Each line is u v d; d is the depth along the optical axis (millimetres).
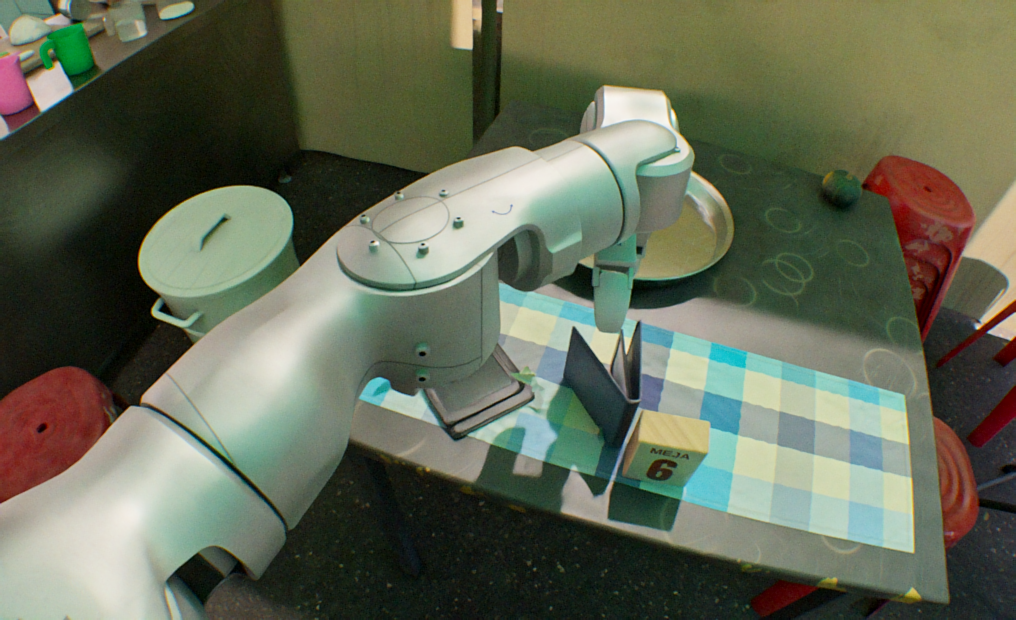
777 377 632
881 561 469
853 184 852
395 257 203
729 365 643
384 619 1056
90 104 1074
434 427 575
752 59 1413
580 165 256
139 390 1394
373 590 1099
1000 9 1036
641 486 536
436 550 1174
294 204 1974
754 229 822
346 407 189
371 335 207
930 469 541
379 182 2077
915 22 1142
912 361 653
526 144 947
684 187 288
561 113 1028
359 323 202
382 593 1096
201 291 1094
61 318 1137
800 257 784
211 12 1327
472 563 1158
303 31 1771
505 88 1728
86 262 1187
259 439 151
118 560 111
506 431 575
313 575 1109
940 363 1554
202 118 1475
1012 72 1127
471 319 220
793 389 620
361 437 561
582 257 271
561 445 566
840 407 603
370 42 1740
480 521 1228
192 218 1248
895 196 1122
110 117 1146
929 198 1126
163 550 121
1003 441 1360
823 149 1510
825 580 463
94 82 1039
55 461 779
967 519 768
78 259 1159
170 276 1121
